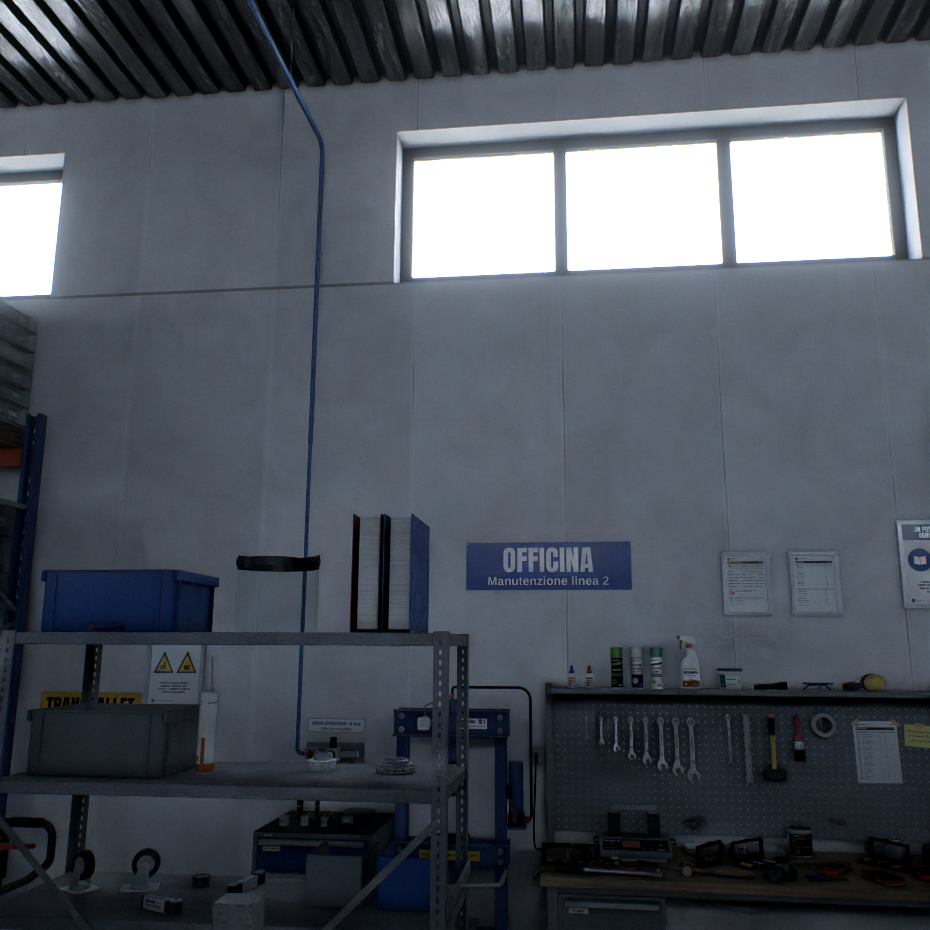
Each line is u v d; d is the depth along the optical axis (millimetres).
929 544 4602
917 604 4546
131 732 2337
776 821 4403
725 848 4337
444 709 2172
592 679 4494
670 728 4550
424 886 2263
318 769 2440
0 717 2335
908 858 4046
